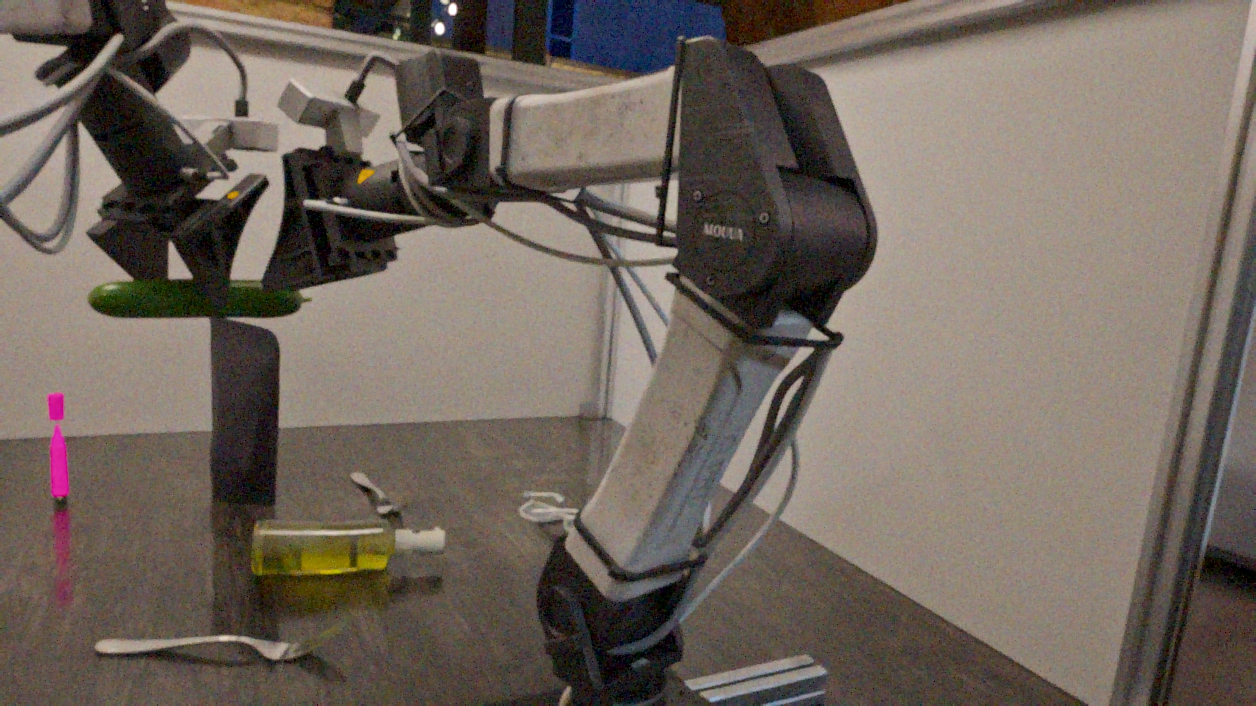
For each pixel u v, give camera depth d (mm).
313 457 1210
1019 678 746
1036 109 753
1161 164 652
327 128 628
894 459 916
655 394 441
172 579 801
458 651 714
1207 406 595
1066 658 729
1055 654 739
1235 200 584
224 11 1172
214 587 792
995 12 768
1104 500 696
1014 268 775
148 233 630
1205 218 623
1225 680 2211
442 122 575
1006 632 785
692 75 380
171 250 1225
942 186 852
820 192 385
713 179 375
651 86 425
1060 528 733
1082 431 714
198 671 653
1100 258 698
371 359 1391
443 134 546
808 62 1048
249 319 1292
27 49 1102
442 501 1073
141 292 662
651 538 453
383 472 1169
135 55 574
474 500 1087
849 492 983
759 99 372
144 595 766
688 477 436
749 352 395
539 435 1432
